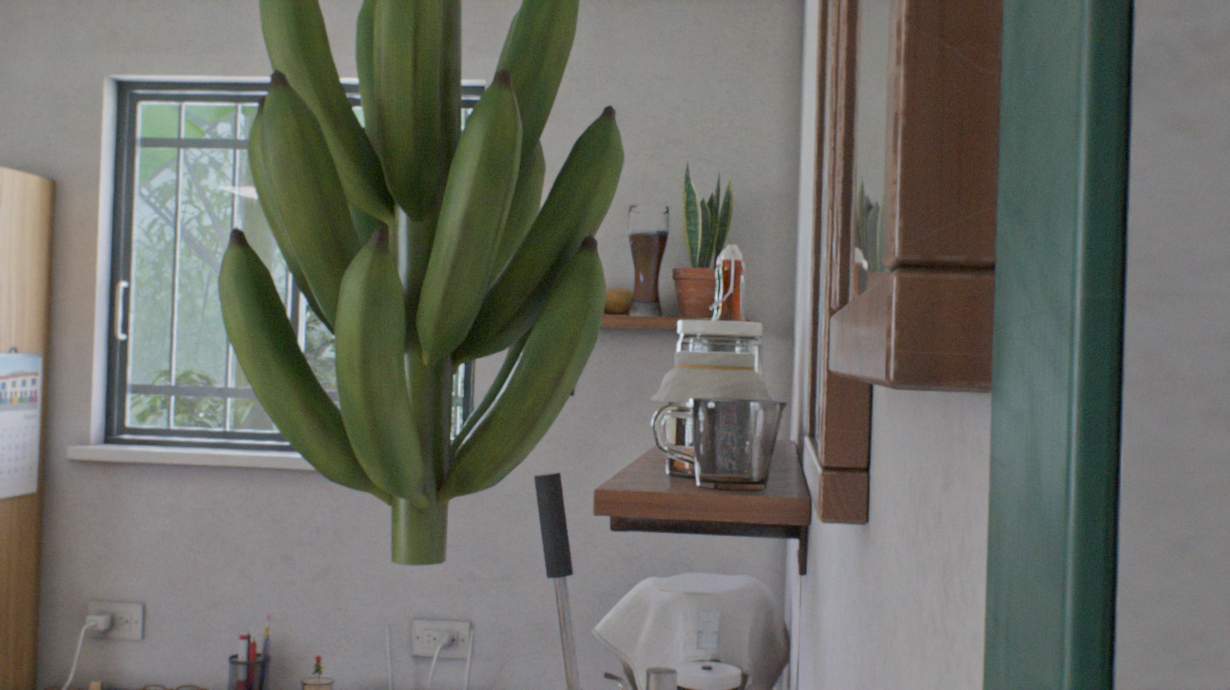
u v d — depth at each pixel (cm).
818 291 74.2
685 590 203.5
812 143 169.7
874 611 51.1
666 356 275.2
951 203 24.6
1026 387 18.9
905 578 40.2
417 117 89.2
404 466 90.3
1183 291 16.0
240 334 94.7
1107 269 16.0
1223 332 15.9
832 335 47.2
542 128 95.3
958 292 24.6
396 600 280.1
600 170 94.8
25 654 282.7
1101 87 16.1
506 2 279.6
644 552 275.0
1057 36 17.5
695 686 185.0
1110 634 16.0
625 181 276.5
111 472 286.8
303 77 94.1
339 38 283.1
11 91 290.2
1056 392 16.9
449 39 96.7
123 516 286.4
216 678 283.8
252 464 279.5
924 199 24.6
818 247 76.5
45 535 288.0
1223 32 15.9
